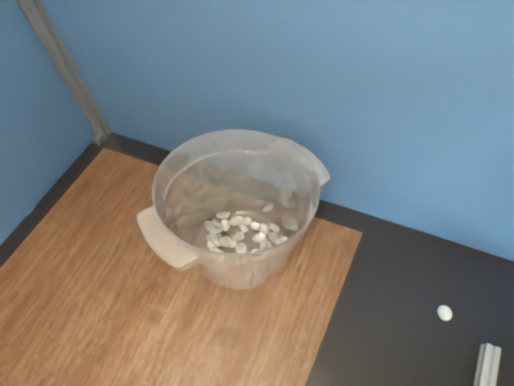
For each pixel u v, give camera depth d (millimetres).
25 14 504
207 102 559
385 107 445
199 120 608
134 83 584
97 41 529
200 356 551
